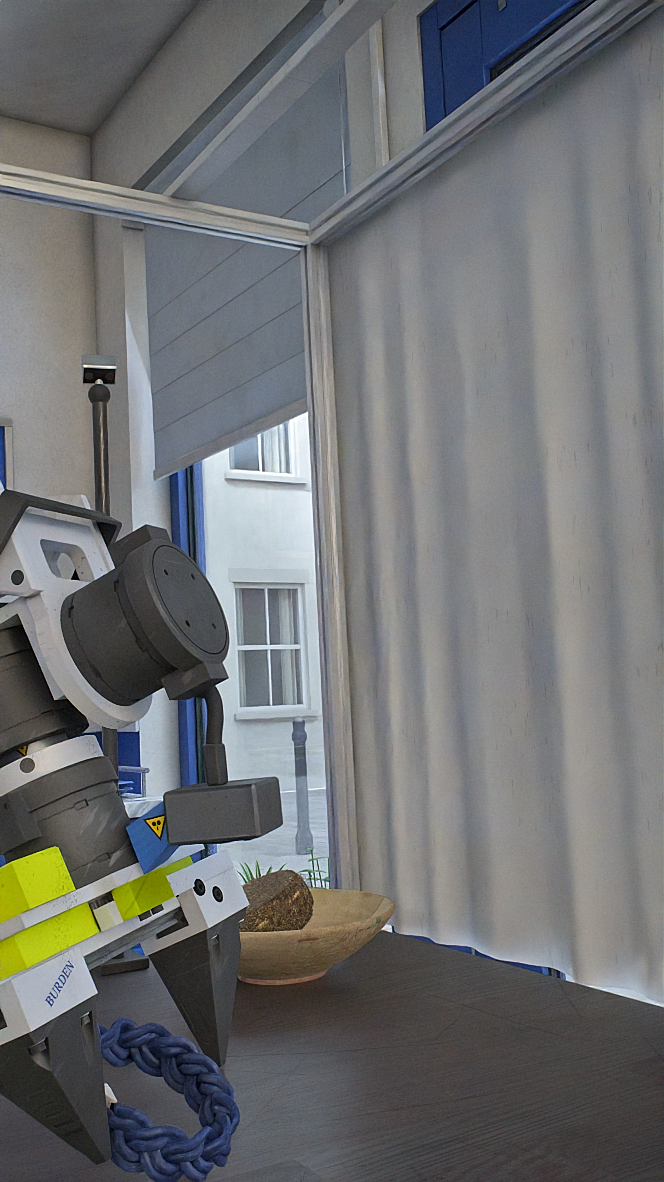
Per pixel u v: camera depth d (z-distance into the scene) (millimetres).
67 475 2870
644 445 1118
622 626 1133
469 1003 1117
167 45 2584
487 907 1315
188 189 1483
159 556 489
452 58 1714
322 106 2097
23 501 485
